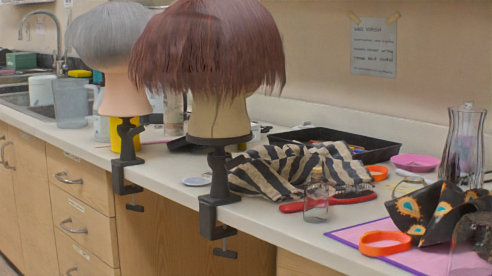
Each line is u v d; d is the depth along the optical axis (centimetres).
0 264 262.1
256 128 160.7
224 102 102.7
